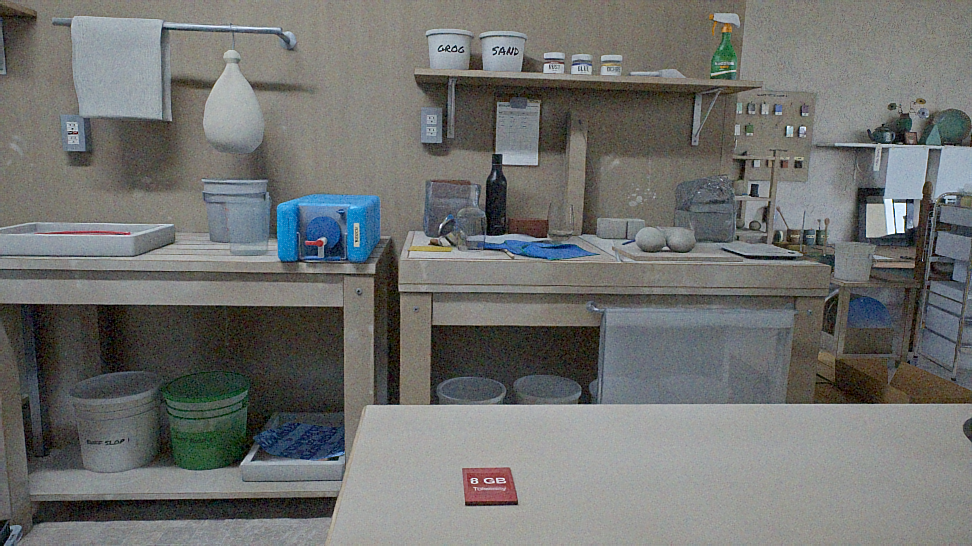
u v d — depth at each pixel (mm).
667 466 331
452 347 2337
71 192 2153
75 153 2134
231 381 2045
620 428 377
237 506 1947
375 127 2192
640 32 2206
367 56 2153
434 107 2196
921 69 4827
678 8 2203
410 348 1668
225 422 1958
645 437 366
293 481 1906
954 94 4876
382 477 312
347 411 1735
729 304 1721
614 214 2302
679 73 2092
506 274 1650
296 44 2130
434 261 1631
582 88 2213
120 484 1862
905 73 4823
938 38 4798
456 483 308
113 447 1911
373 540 261
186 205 2187
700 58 2236
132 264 1626
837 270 3449
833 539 270
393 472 317
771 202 4418
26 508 1773
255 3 2101
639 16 2198
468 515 281
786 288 1714
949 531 279
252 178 2102
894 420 400
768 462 339
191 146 2158
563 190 2275
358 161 2206
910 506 298
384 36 2147
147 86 1927
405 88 2179
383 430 366
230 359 2284
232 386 2002
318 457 1992
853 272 3382
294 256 1639
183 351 2267
